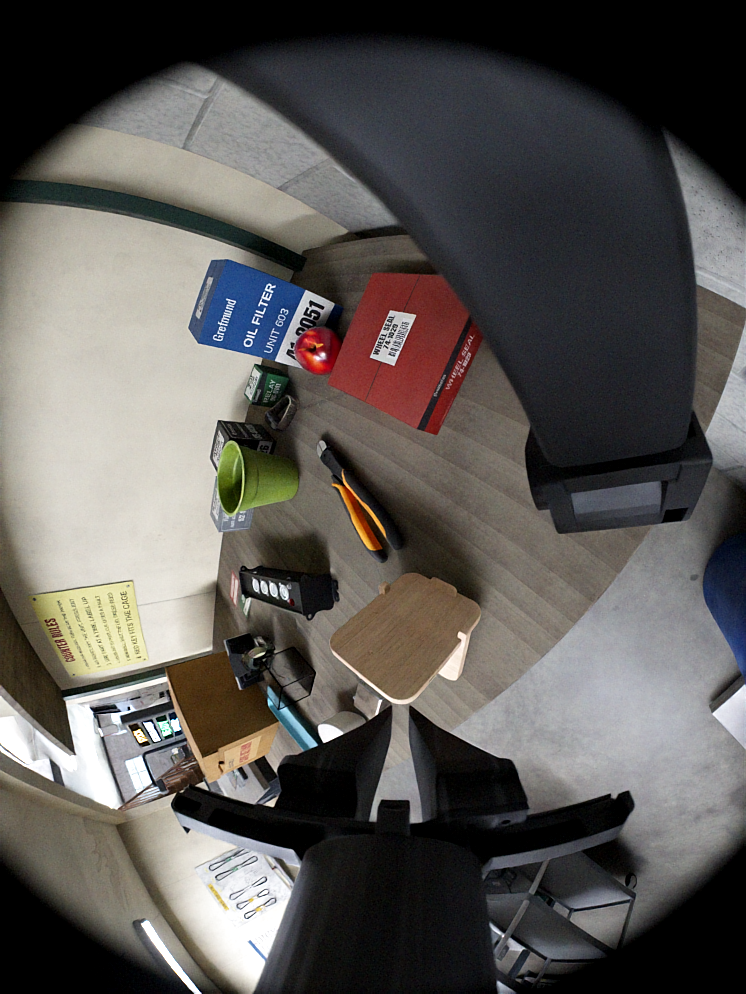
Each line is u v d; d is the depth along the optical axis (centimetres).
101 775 662.9
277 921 141.0
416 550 33.1
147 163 17.5
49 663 54.3
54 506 41.8
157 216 23.9
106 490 49.2
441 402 27.0
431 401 26.0
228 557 75.4
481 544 27.6
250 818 7.1
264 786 79.7
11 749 217.7
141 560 64.1
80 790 446.4
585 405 6.0
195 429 56.5
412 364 26.6
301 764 7.9
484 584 27.6
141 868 136.6
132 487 53.3
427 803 8.4
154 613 75.8
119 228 23.2
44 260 18.1
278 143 19.8
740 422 27.8
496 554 26.6
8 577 38.1
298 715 56.2
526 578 24.6
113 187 17.4
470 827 5.8
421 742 10.2
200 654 101.5
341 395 39.7
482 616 27.9
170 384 47.3
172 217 25.4
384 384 29.3
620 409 5.6
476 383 26.2
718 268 10.0
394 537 33.2
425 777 9.1
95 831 116.0
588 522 10.3
